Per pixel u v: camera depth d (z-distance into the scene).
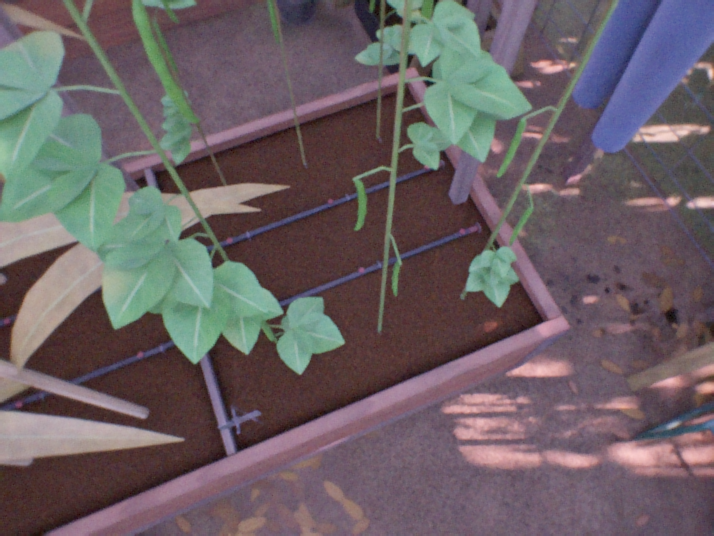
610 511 1.490
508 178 1.936
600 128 1.508
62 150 0.414
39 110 0.347
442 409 1.610
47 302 0.703
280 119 1.501
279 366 1.247
